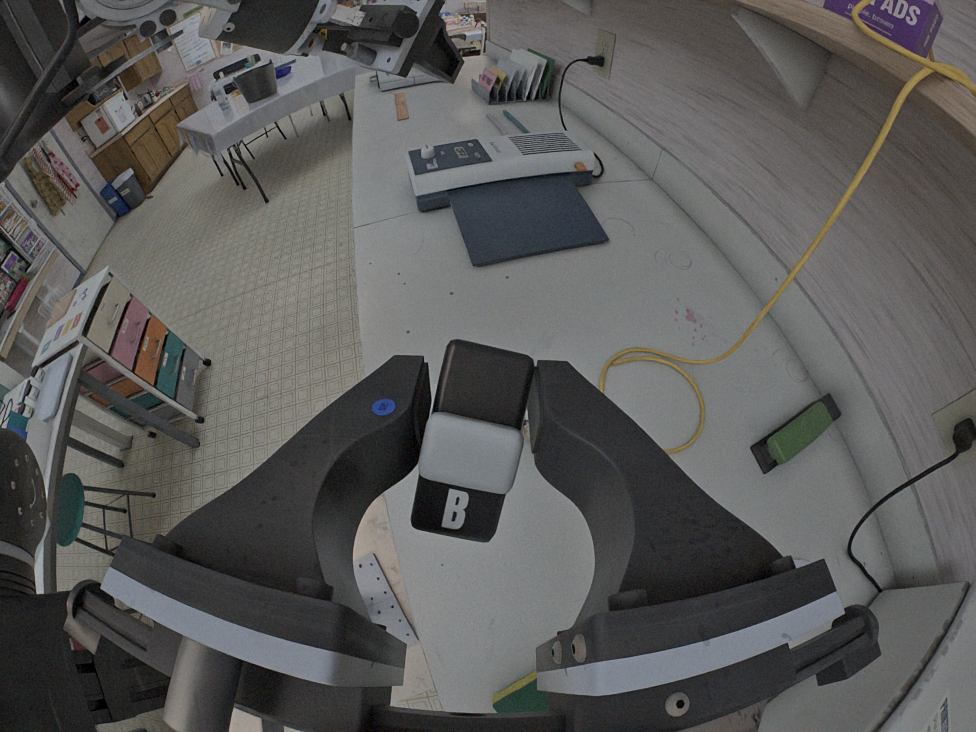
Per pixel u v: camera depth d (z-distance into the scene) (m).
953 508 0.172
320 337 1.561
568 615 0.291
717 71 0.384
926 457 0.223
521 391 0.085
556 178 0.589
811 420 0.323
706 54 0.383
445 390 0.084
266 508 0.051
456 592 0.306
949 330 0.181
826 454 0.351
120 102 1.940
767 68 0.298
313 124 3.036
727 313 0.472
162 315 1.707
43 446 0.469
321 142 2.723
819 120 0.267
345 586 0.054
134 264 2.053
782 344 0.443
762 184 0.412
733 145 0.434
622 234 0.557
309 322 1.609
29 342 1.393
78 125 1.638
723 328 0.457
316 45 0.123
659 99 0.544
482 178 0.559
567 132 0.610
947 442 0.190
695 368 0.425
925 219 0.180
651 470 0.062
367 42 0.125
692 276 0.509
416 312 0.476
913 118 0.141
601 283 0.498
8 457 0.093
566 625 0.286
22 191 1.122
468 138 0.750
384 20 0.102
